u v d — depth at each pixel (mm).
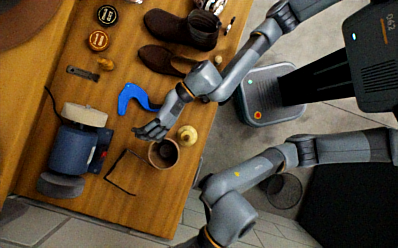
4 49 373
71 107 722
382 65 561
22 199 897
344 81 975
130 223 913
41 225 783
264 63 1863
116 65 902
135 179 913
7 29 370
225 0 880
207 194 465
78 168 754
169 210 924
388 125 1951
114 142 905
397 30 505
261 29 703
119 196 909
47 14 375
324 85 1118
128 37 904
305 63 1889
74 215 908
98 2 894
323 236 1509
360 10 598
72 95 891
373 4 548
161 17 857
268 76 1611
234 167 528
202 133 930
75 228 830
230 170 512
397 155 532
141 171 914
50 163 732
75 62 890
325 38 1899
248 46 698
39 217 822
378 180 1250
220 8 905
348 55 666
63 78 888
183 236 1035
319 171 1779
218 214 439
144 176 915
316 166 1907
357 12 609
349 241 1301
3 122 379
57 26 388
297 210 1899
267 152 611
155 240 929
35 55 382
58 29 393
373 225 1192
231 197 446
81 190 789
